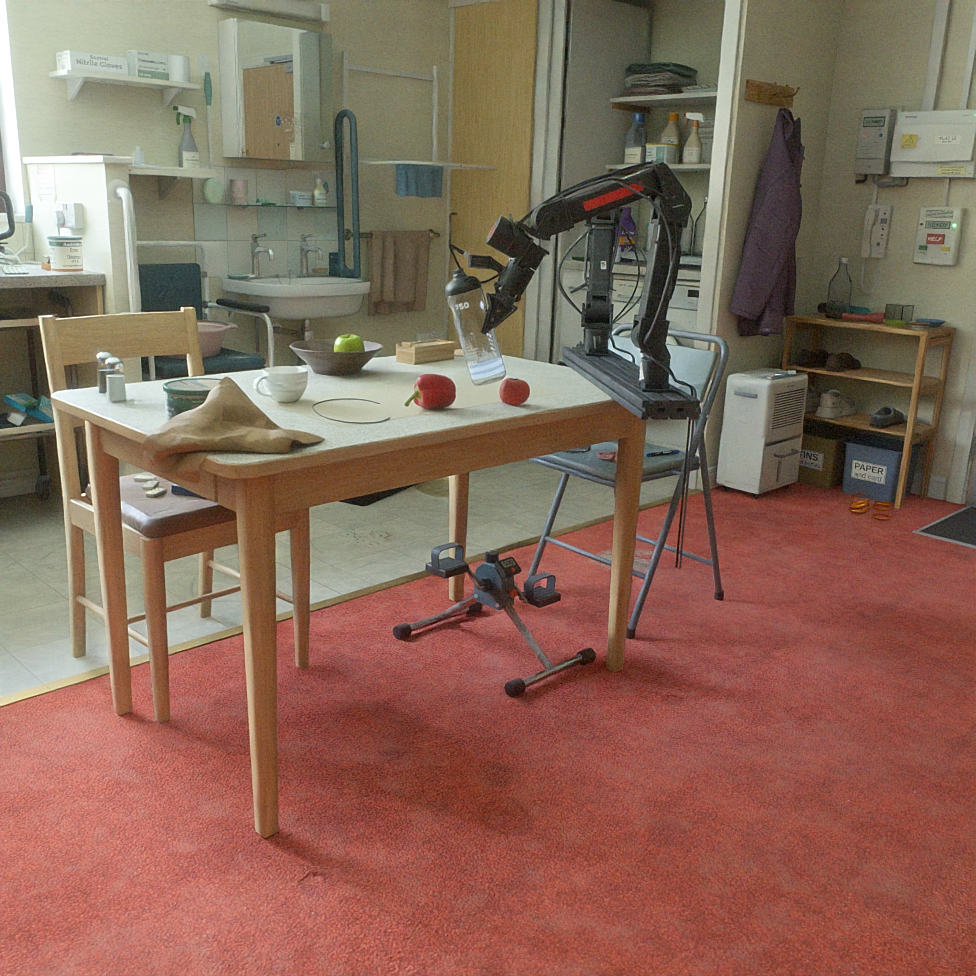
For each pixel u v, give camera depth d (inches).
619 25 182.09
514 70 179.05
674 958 62.05
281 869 69.04
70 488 92.54
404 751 84.31
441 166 179.12
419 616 111.72
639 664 101.79
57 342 90.52
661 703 93.93
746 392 157.82
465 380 92.17
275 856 70.37
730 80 148.05
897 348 166.09
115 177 125.13
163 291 155.29
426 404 77.61
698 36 182.46
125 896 65.87
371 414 76.37
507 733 87.72
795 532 145.38
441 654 102.55
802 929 64.92
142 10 148.02
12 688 92.54
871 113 159.66
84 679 94.53
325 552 130.63
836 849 73.21
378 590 118.39
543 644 105.67
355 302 167.12
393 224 189.32
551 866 70.29
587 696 94.80
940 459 164.16
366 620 110.19
